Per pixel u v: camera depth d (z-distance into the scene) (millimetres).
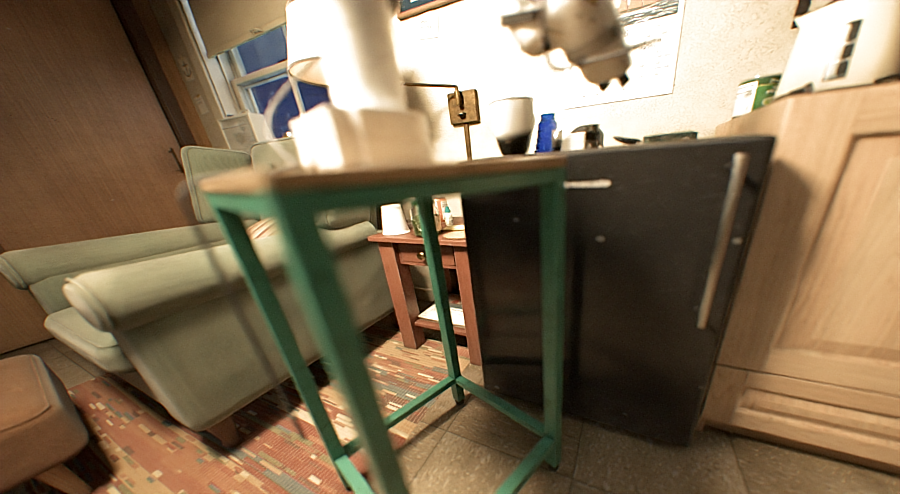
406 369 1015
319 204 195
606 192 502
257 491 645
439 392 766
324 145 311
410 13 1001
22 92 1268
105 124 1474
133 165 1569
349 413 262
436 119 1137
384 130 312
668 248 497
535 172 354
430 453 709
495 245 639
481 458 688
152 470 711
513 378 782
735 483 599
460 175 274
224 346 674
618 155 473
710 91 780
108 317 505
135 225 1595
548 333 500
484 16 930
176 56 1634
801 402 580
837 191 442
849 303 484
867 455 564
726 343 590
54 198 1363
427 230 628
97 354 629
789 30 682
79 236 1435
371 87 319
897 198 415
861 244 450
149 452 762
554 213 409
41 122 1315
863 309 480
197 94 1688
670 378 591
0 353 1301
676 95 812
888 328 476
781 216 475
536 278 629
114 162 1510
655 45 786
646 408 644
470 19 950
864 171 421
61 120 1360
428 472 664
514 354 746
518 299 671
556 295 461
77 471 724
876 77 508
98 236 1487
